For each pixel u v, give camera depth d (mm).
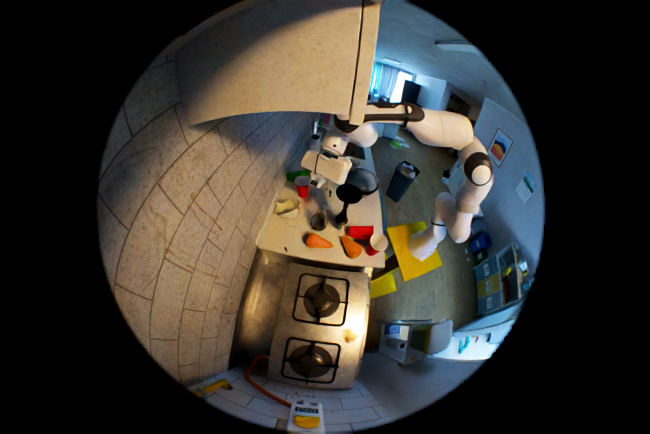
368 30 66
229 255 407
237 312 431
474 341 552
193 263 246
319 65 114
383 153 2837
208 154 263
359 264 613
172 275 174
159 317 99
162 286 139
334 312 512
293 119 801
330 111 162
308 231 702
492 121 935
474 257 1391
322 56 104
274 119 559
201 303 250
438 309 1070
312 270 623
